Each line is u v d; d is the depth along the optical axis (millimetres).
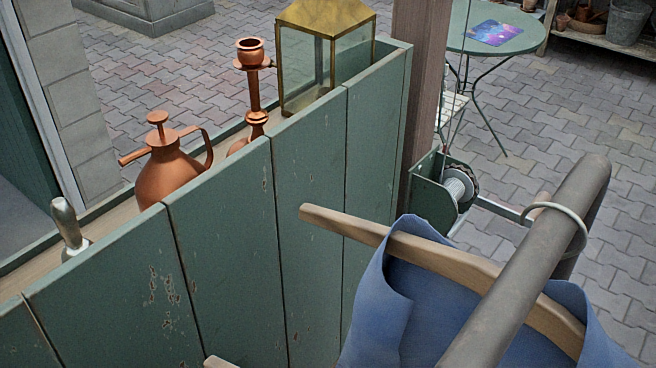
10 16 1843
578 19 4014
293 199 672
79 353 478
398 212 1037
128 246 477
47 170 2339
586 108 3476
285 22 687
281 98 768
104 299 478
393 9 815
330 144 691
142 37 4348
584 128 3289
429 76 857
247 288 667
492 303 281
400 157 891
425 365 527
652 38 3843
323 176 709
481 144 3148
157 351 570
